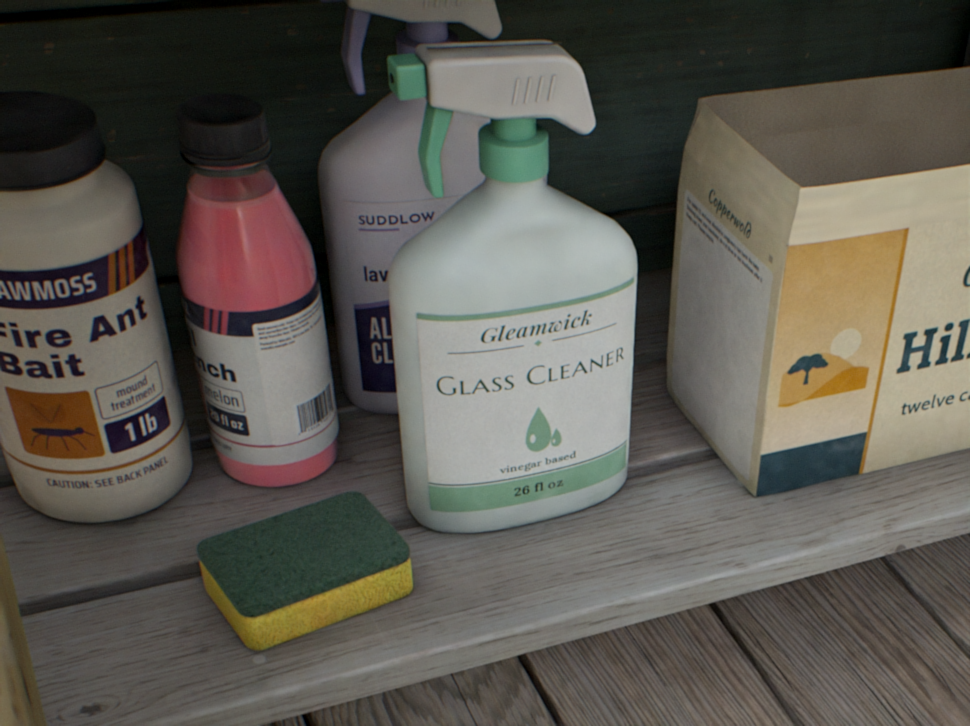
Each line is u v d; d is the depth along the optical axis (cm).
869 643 98.2
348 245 80.8
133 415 75.4
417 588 77.5
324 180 79.0
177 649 72.4
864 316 80.2
